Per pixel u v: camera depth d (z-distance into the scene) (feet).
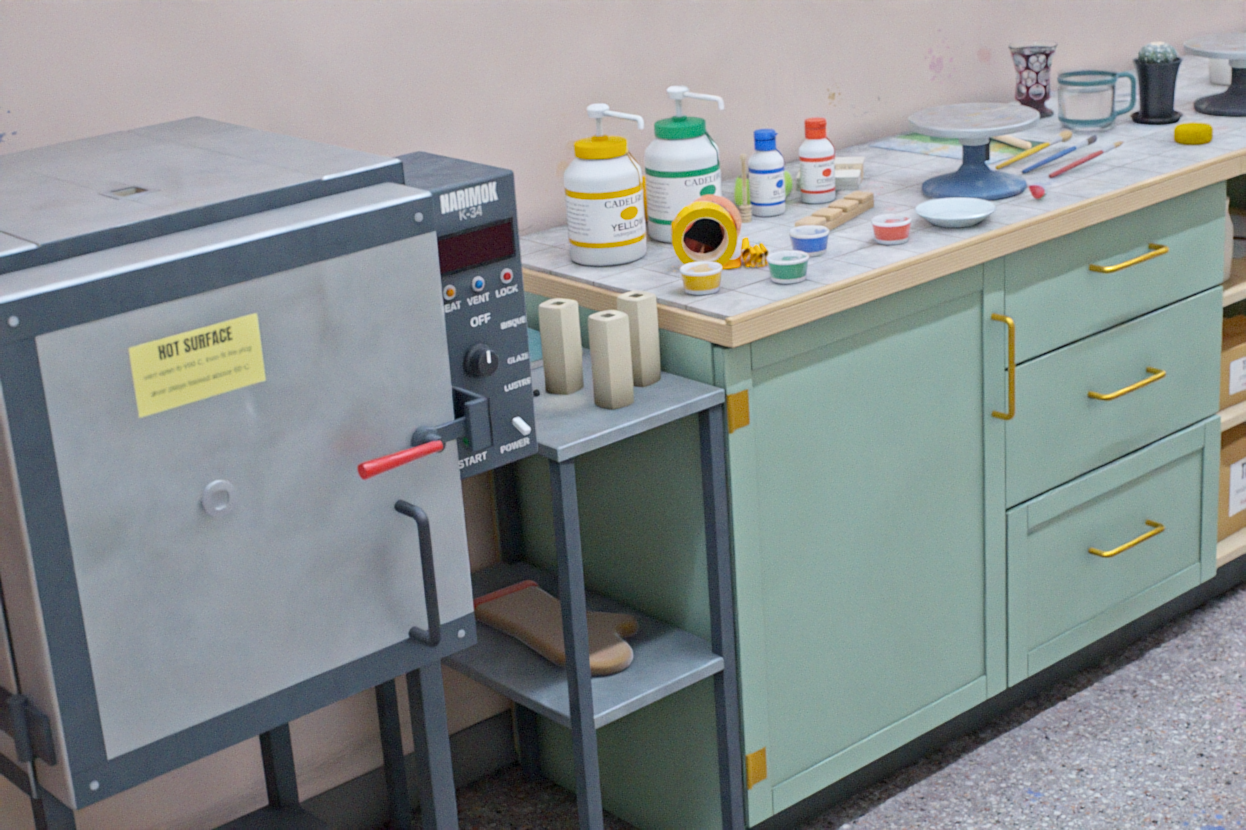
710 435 9.197
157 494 6.959
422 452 7.501
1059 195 10.735
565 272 9.953
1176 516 11.906
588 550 10.343
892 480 10.129
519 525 10.764
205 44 9.241
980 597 10.817
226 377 7.038
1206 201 11.418
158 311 6.813
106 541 6.868
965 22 12.623
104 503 6.833
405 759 10.900
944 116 10.859
